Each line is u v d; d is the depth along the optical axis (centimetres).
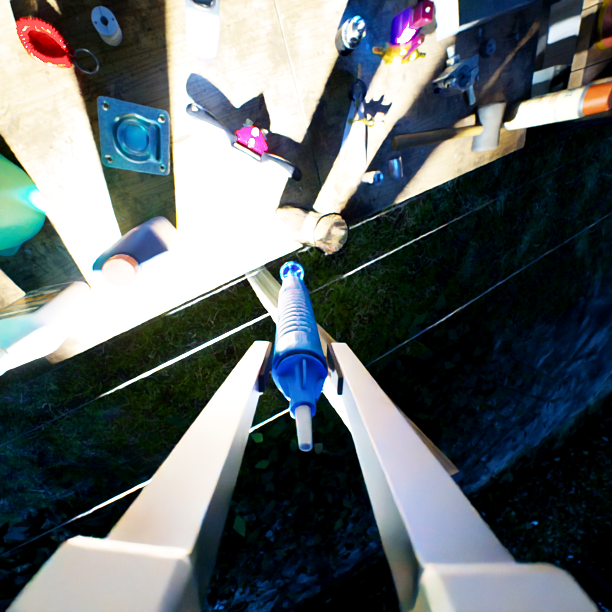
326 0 39.8
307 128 48.1
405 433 5.0
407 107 52.7
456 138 57.4
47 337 32.2
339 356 9.5
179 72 37.8
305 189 53.2
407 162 58.6
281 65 42.0
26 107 33.4
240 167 47.1
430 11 38.9
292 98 44.8
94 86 35.1
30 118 34.1
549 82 88.5
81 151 37.8
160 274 50.5
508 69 56.8
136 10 33.0
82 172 39.0
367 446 5.1
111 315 50.4
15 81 31.9
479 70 54.5
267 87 42.8
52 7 30.1
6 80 31.5
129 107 36.4
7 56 30.6
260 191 50.3
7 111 32.9
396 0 43.1
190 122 41.3
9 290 42.1
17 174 35.0
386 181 58.9
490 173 176.1
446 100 55.0
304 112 46.6
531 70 59.1
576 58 65.1
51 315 33.7
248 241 53.9
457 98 55.7
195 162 44.2
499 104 53.5
